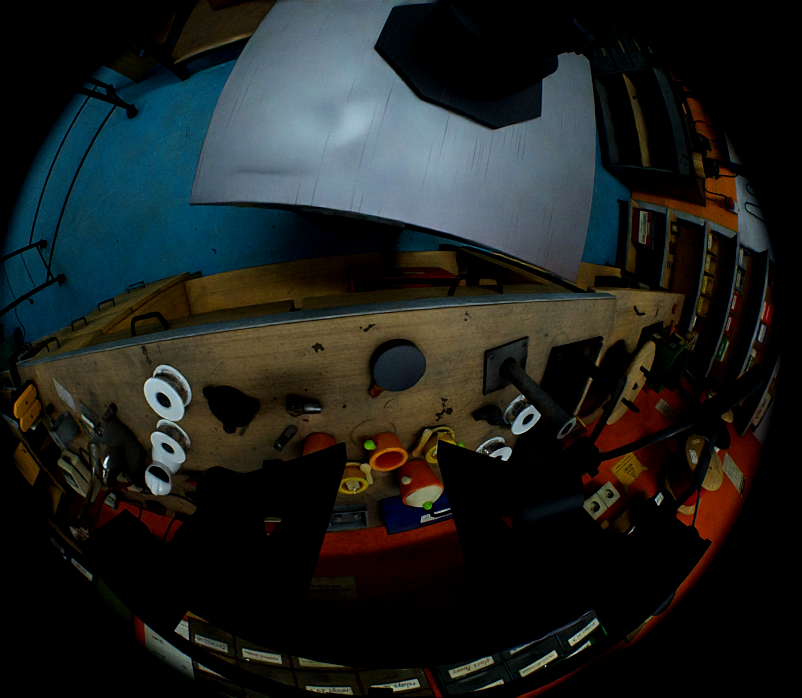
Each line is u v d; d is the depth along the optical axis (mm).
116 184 556
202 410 295
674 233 795
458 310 314
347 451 380
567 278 293
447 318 315
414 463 411
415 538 523
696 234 650
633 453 585
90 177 419
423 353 329
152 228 772
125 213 664
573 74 140
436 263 1015
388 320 299
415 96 165
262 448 345
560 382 421
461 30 78
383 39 116
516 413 404
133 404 259
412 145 191
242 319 283
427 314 307
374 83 151
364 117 169
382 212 216
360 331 298
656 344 579
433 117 178
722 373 515
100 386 225
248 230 945
